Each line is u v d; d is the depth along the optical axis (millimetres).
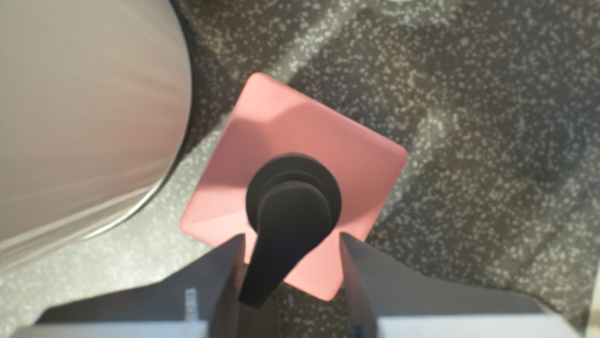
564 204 295
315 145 154
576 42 283
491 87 284
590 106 288
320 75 279
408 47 279
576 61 284
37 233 148
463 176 290
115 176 188
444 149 288
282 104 155
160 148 236
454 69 282
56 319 78
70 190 150
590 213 296
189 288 90
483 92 284
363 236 164
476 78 283
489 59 282
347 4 275
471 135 287
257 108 155
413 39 279
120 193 210
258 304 111
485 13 279
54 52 116
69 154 137
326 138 156
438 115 285
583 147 291
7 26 96
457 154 289
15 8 99
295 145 153
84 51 132
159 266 290
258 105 155
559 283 302
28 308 290
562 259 300
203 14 273
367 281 93
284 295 296
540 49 282
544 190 293
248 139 155
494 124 287
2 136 102
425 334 71
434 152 288
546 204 295
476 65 282
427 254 296
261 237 105
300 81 279
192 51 272
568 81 285
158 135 224
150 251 289
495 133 288
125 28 166
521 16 280
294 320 298
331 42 277
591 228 298
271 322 281
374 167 158
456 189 291
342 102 282
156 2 225
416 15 277
